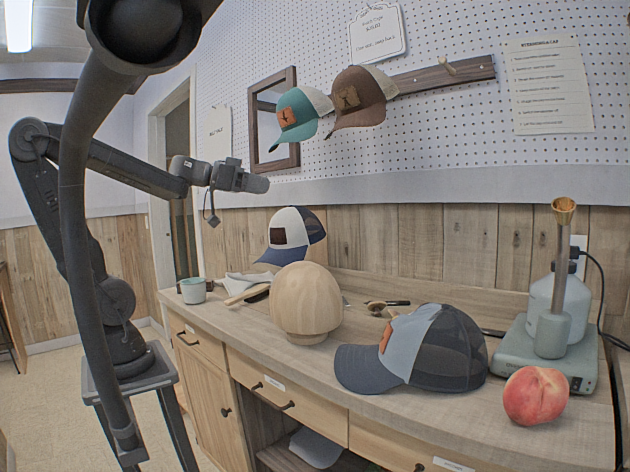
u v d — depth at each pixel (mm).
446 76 694
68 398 1530
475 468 332
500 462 287
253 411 840
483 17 601
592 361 340
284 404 627
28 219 2001
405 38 766
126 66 93
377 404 423
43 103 1983
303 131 820
